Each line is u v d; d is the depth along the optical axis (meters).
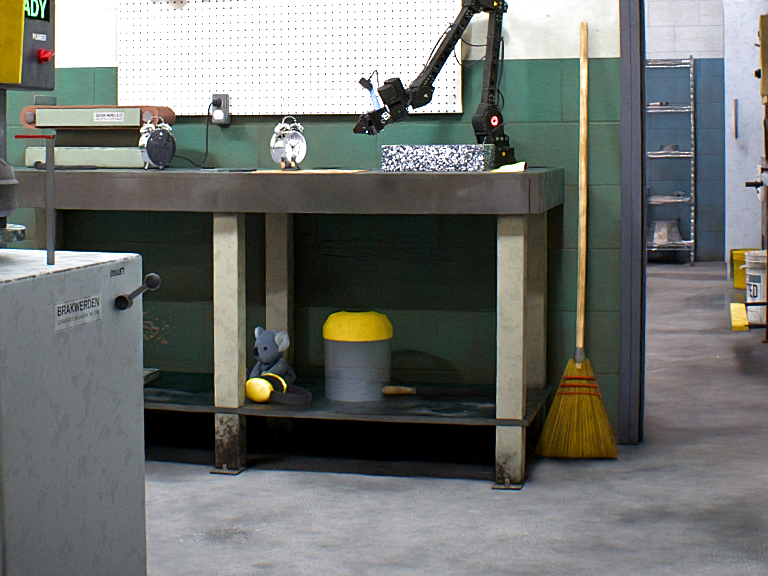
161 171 4.393
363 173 4.133
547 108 4.649
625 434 4.511
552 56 4.653
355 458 4.417
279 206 4.196
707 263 10.900
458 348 4.689
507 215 4.044
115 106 4.769
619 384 4.526
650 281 9.676
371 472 4.221
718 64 11.173
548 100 4.649
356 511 3.759
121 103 5.034
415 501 3.858
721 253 11.089
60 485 2.375
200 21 4.967
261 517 3.701
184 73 4.974
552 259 4.619
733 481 3.932
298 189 4.183
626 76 4.573
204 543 3.444
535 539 3.436
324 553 3.357
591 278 4.580
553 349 4.602
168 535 3.514
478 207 4.035
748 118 9.427
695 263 10.933
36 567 2.271
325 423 4.800
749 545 3.273
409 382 4.666
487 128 4.540
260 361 4.571
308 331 4.833
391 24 4.781
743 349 6.441
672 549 3.285
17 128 5.170
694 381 5.644
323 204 4.160
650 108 11.308
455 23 4.540
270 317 4.753
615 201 4.572
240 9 4.929
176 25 4.991
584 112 4.544
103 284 2.580
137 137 4.914
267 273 4.764
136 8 5.036
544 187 4.097
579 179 4.508
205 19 4.963
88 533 2.473
